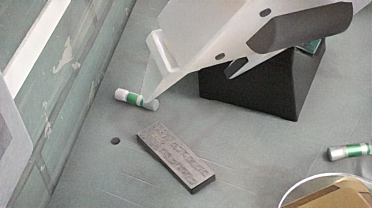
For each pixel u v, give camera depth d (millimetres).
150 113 639
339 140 581
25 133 304
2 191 282
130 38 749
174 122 625
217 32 287
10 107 287
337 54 681
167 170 575
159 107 645
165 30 327
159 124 611
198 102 644
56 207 555
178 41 319
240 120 617
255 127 607
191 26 304
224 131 607
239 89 610
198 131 611
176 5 311
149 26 764
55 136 574
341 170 552
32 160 527
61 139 588
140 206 545
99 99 666
